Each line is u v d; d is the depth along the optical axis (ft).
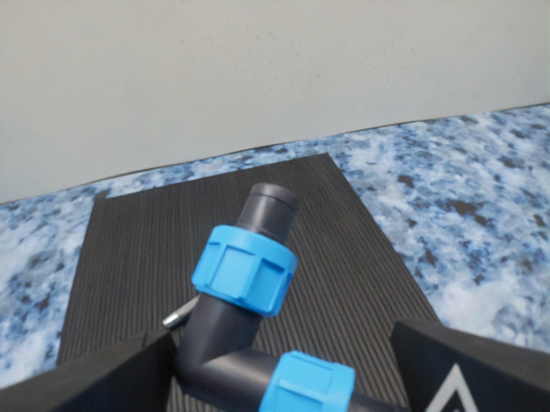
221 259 0.292
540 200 1.075
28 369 0.755
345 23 1.241
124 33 1.106
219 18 1.151
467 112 1.613
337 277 0.915
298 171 1.323
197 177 1.378
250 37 1.219
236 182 1.304
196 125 1.386
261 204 0.323
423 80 1.467
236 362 0.267
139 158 1.438
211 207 1.200
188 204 1.226
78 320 0.864
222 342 0.273
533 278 0.833
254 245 0.290
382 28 1.283
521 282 0.831
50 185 1.390
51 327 0.860
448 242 0.981
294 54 1.281
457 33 1.338
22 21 0.981
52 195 1.393
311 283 0.908
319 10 1.187
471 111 1.613
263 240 0.292
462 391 0.174
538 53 1.477
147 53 1.167
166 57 1.190
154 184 1.370
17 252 1.119
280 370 0.258
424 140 1.449
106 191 1.368
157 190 1.315
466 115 1.615
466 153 1.344
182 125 1.373
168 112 1.327
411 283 0.871
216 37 1.191
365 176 1.278
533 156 1.290
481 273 0.876
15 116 1.169
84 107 1.245
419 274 0.904
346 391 0.240
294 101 1.409
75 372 0.169
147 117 1.326
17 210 1.333
